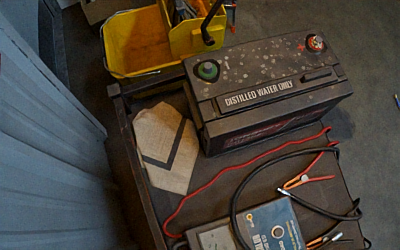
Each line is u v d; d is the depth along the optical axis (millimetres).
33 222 548
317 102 544
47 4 1635
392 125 1554
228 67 562
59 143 873
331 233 671
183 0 1087
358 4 1835
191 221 686
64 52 1690
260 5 1792
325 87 555
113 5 1477
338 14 1793
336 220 681
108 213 1168
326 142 742
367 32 1756
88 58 1675
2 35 577
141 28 1412
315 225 679
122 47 1483
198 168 724
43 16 1551
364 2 1846
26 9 1274
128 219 1408
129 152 617
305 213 689
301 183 690
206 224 620
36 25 1403
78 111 1132
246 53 574
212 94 548
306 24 1754
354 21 1781
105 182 1198
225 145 641
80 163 1033
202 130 587
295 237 606
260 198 702
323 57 575
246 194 705
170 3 1087
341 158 1497
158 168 713
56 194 729
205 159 730
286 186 710
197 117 577
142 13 1316
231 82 555
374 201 1421
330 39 1724
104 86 1618
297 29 1740
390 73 1663
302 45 582
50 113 861
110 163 1491
